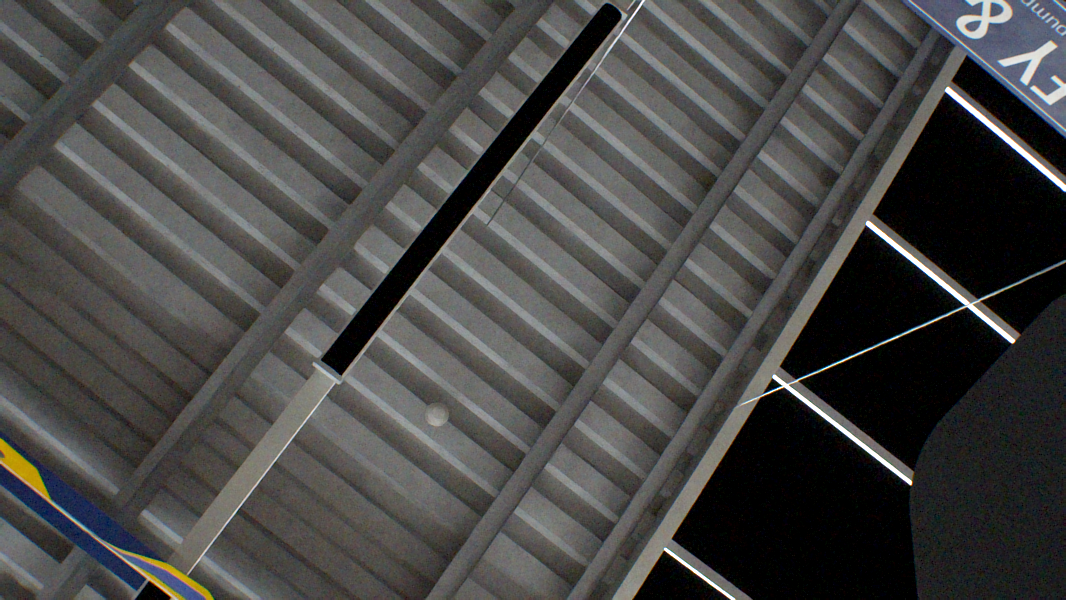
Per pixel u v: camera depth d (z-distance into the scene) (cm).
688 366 596.5
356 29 578.0
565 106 608.5
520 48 602.8
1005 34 289.8
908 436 616.1
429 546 540.6
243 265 539.1
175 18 551.5
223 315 532.0
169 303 525.8
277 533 520.5
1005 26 287.8
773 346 598.8
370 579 528.8
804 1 667.9
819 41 643.9
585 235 594.5
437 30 590.9
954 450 8.3
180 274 533.6
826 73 662.5
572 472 567.3
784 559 583.2
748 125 635.0
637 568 554.0
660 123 621.0
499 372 570.3
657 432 588.8
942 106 674.3
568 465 567.4
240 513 519.9
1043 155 683.7
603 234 596.4
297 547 521.9
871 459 607.8
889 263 639.3
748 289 615.4
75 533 463.3
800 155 646.1
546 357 578.9
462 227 578.9
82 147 526.9
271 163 552.3
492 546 548.6
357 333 348.9
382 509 538.2
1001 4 283.0
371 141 573.4
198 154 542.6
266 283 540.8
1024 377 7.7
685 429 574.5
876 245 640.1
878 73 673.9
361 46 577.1
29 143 510.9
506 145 374.9
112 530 467.9
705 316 604.8
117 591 498.7
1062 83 290.8
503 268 576.9
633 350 593.5
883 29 681.5
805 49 661.3
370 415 547.5
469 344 568.5
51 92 531.1
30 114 522.4
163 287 526.2
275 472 529.4
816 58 656.3
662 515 569.0
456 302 566.4
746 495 586.9
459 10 597.8
